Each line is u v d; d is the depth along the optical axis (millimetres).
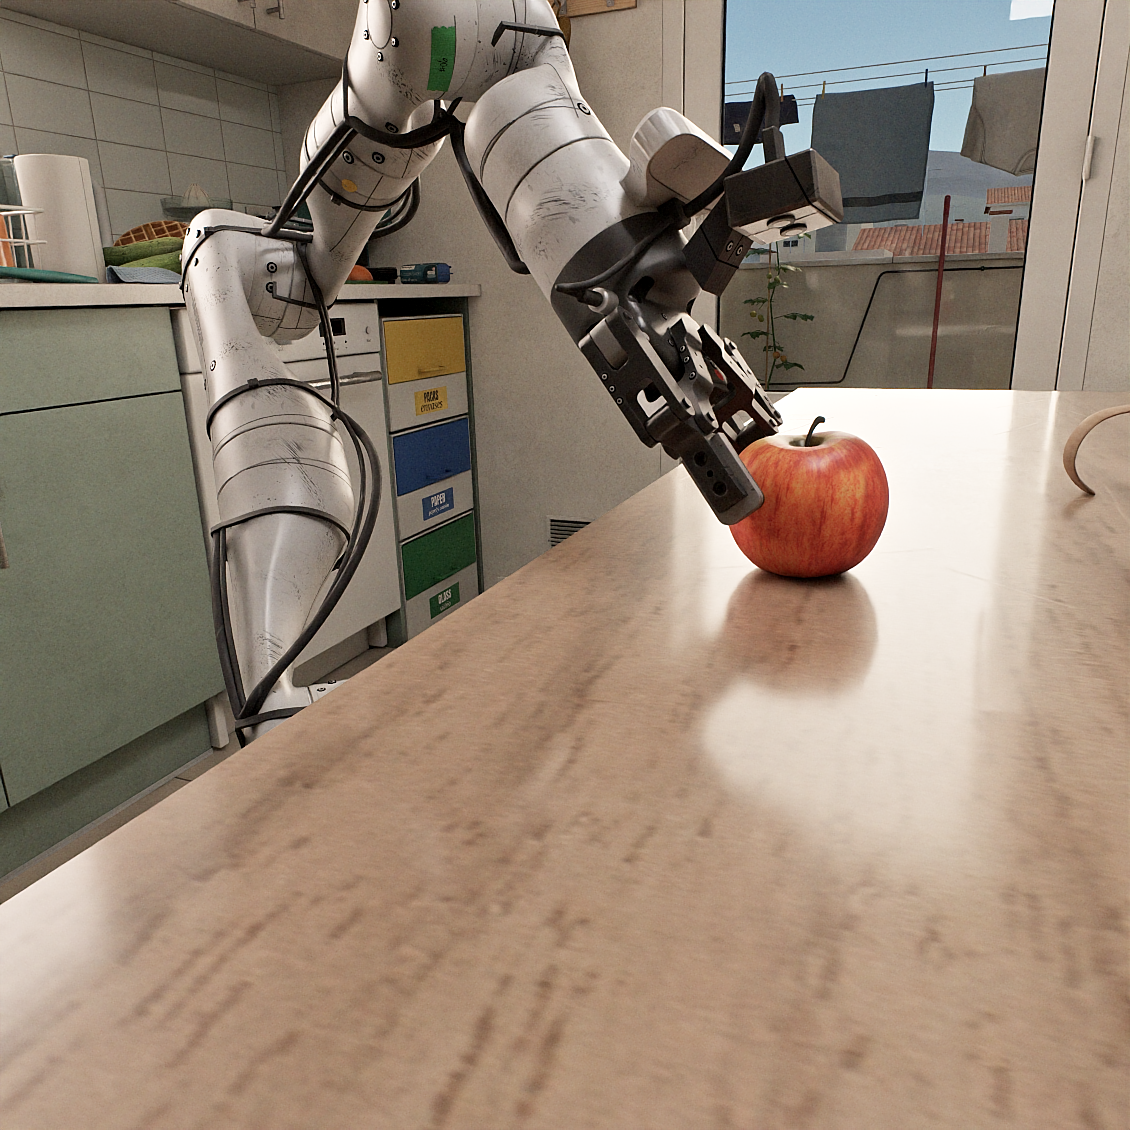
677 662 323
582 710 288
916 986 170
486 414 2516
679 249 426
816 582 406
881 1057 155
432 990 173
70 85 1931
